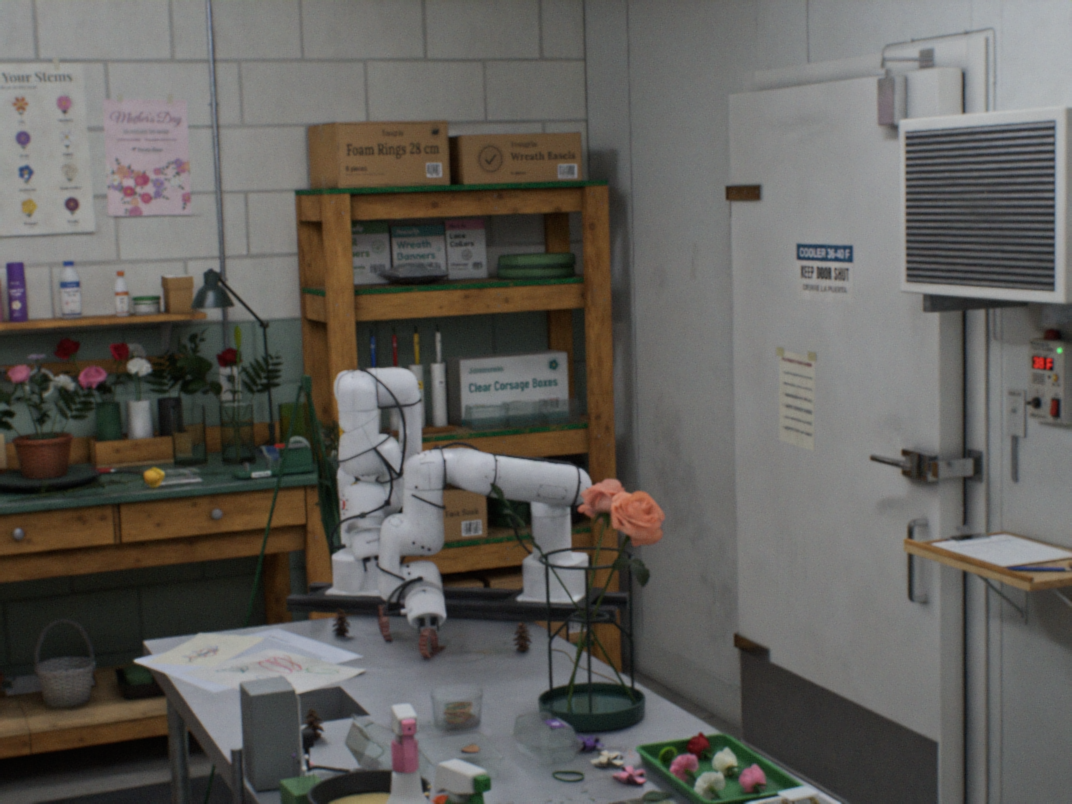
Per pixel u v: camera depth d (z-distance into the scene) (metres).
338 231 5.760
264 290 6.093
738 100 5.193
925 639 4.486
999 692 4.373
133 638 6.044
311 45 6.068
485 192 5.983
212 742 2.851
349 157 5.792
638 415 6.258
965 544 4.135
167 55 5.887
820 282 4.835
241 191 6.030
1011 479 4.264
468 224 6.299
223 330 6.054
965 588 4.454
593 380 6.163
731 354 5.566
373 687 3.110
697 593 5.922
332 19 6.087
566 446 6.193
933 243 3.978
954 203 3.888
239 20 5.967
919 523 4.428
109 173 5.848
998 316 4.262
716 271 5.618
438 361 6.103
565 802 2.497
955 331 4.349
